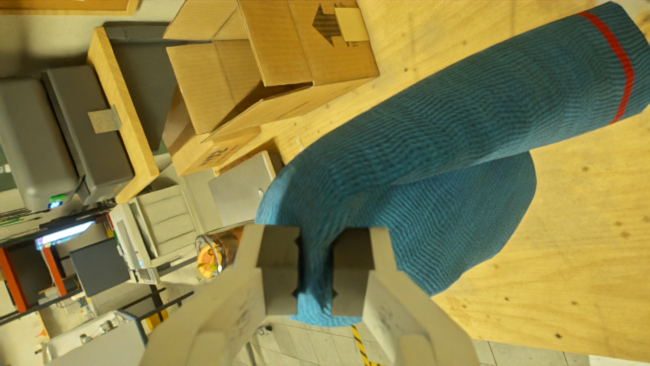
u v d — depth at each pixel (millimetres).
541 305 467
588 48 151
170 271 2507
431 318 72
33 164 586
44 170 593
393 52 518
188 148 841
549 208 427
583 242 411
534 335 485
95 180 633
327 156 100
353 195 88
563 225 421
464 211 146
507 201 170
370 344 2227
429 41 475
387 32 516
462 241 147
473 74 128
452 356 65
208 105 588
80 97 645
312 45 467
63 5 546
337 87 517
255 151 863
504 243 177
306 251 87
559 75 136
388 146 100
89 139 640
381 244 90
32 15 556
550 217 429
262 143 831
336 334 2471
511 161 168
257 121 587
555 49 144
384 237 92
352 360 2420
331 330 2502
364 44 532
